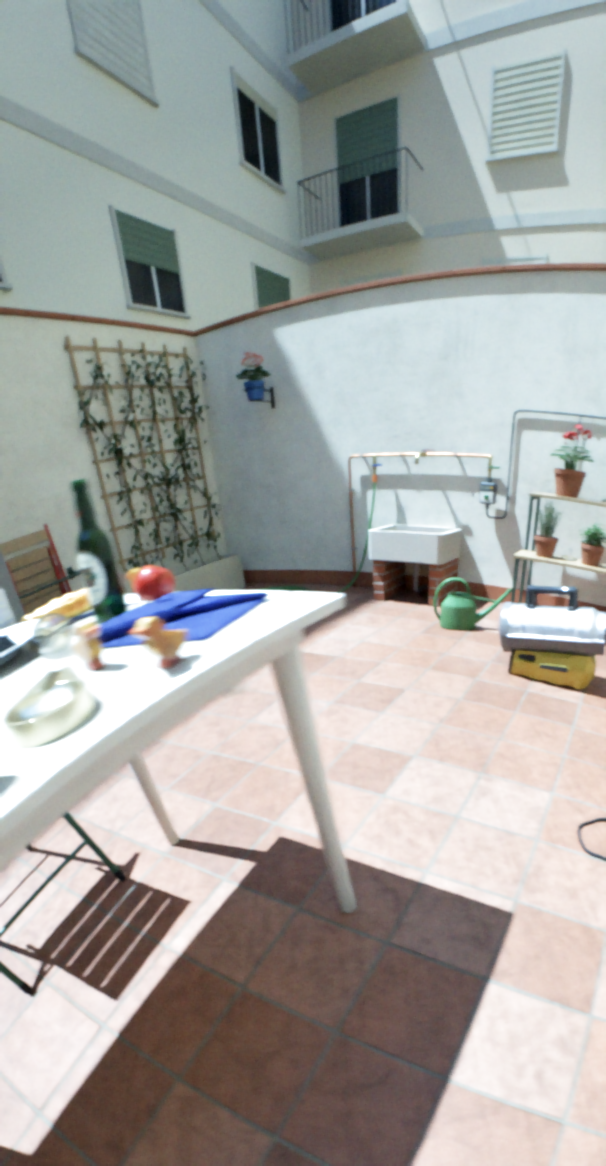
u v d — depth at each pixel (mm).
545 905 1156
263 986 1004
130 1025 924
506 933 1099
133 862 1264
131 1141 758
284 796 1452
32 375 1477
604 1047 899
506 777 1516
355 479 2686
